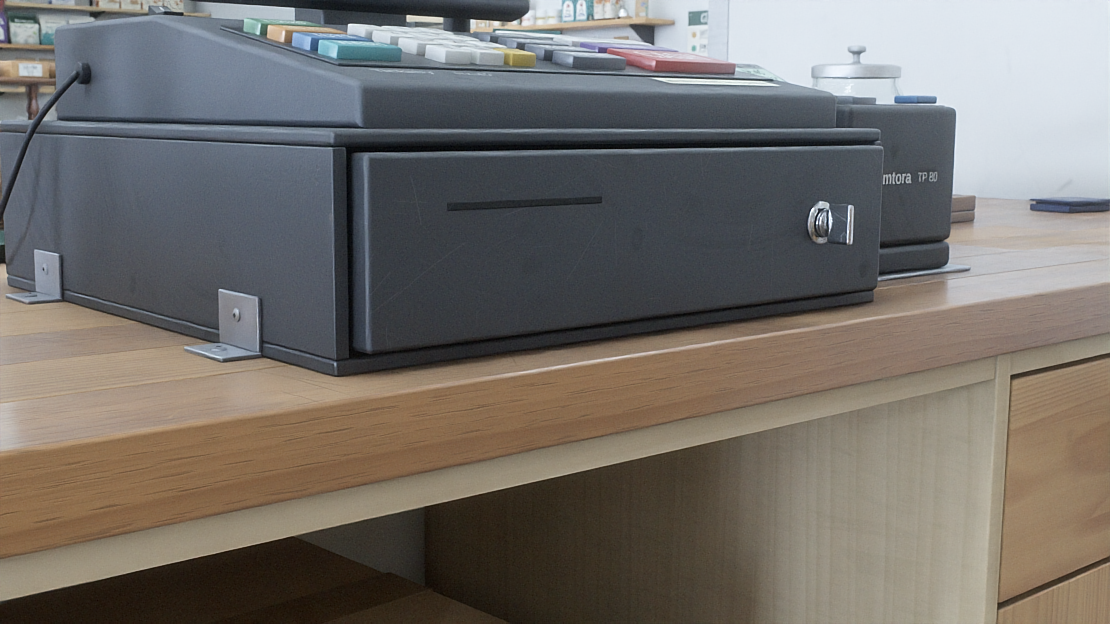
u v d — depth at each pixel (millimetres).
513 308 667
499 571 1389
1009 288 961
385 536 1451
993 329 908
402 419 593
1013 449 966
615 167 702
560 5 8225
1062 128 1956
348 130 607
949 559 983
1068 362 1026
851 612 1054
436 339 638
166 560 541
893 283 984
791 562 1095
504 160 653
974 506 964
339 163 604
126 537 529
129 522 514
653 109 753
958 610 981
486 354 673
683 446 737
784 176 792
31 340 708
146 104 794
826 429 1057
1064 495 1024
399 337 624
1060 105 1955
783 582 1104
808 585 1084
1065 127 1952
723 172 757
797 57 2302
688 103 771
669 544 1199
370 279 610
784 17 2315
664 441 726
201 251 704
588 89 721
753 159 773
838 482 1053
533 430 645
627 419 686
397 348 624
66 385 594
